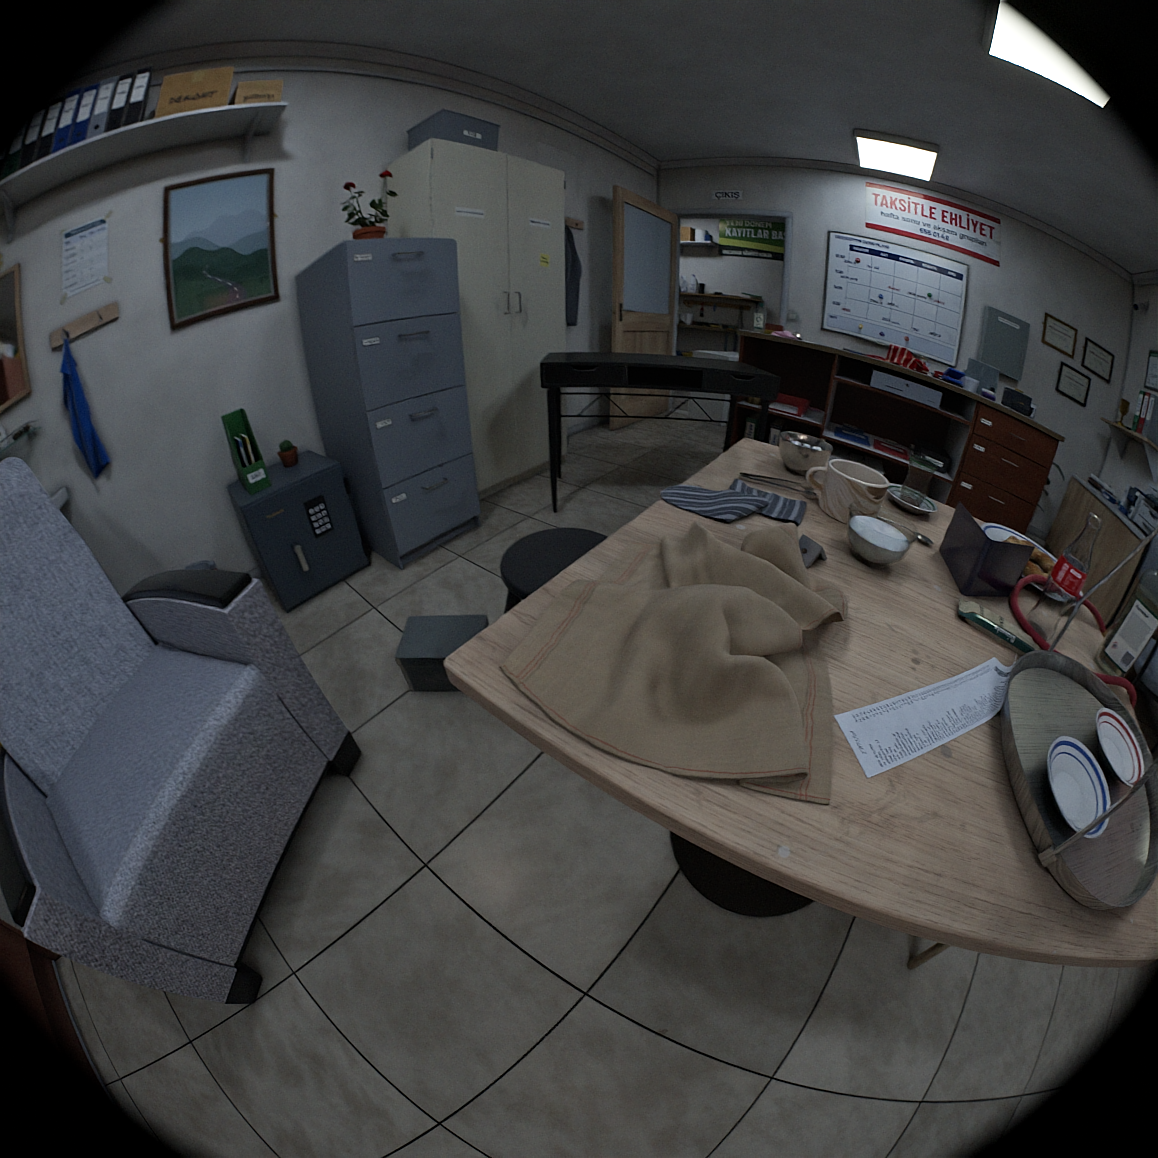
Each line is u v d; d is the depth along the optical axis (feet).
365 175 3.717
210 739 1.554
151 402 2.989
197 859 1.219
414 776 2.986
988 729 0.706
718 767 0.747
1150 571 1.344
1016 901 0.309
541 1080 1.077
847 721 0.824
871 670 0.950
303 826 2.439
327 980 1.446
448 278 4.111
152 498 3.433
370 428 4.223
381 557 5.730
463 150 3.659
